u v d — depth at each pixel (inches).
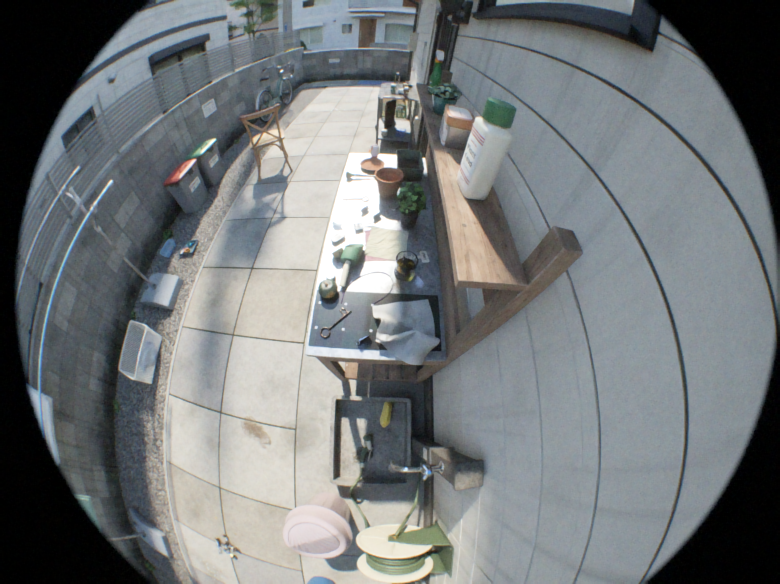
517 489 14.13
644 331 7.03
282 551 30.92
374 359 30.28
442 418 39.41
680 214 4.56
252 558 26.44
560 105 11.24
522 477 14.13
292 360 59.12
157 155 55.45
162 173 62.85
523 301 15.98
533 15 7.69
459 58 30.82
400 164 49.93
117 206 40.81
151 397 44.18
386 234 40.16
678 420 3.66
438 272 37.61
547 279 13.21
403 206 36.56
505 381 20.57
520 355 18.67
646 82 3.34
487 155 13.63
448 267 32.95
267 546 30.72
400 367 53.06
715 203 2.29
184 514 27.24
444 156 20.29
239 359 56.89
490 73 20.79
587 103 8.59
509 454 17.09
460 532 21.28
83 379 22.20
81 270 26.19
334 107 143.42
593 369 10.53
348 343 30.80
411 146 115.89
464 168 16.32
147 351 48.54
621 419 7.23
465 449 27.11
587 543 4.74
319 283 32.96
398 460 48.47
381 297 34.47
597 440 8.43
